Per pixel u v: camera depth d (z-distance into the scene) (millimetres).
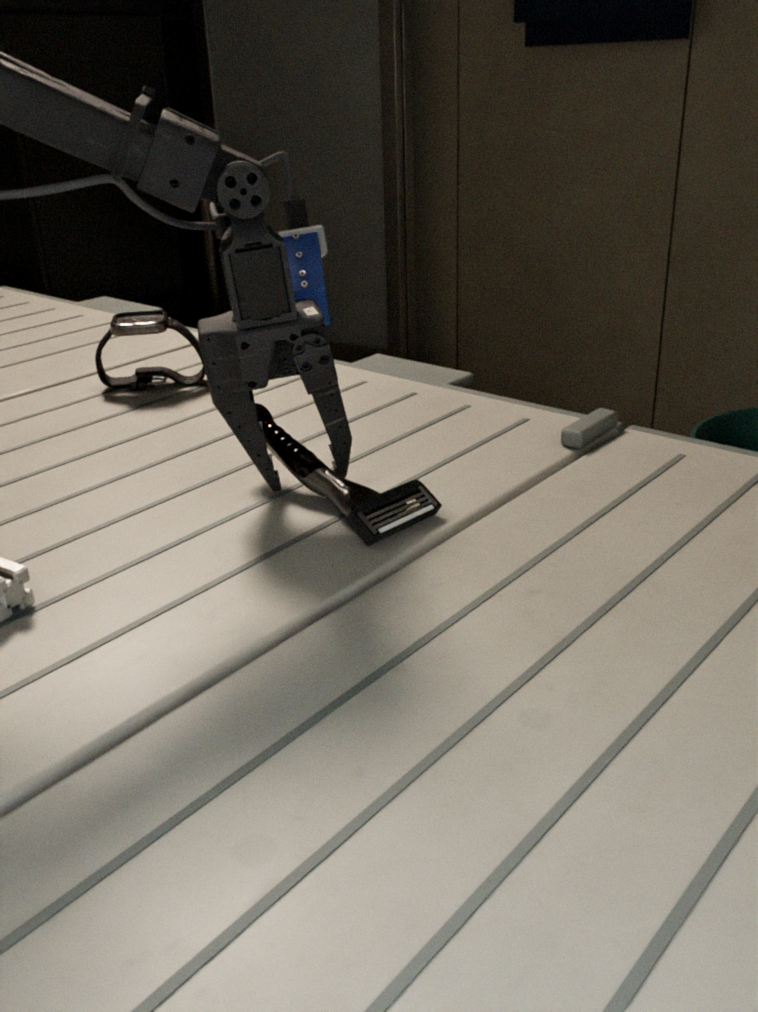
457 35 1592
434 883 291
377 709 368
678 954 266
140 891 292
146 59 2877
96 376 767
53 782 344
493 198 1652
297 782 332
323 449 612
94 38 2736
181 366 785
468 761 340
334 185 1703
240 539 501
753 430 1280
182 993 260
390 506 500
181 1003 257
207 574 468
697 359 1517
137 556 487
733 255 1426
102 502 548
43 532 515
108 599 449
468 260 1729
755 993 255
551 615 425
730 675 381
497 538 493
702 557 469
